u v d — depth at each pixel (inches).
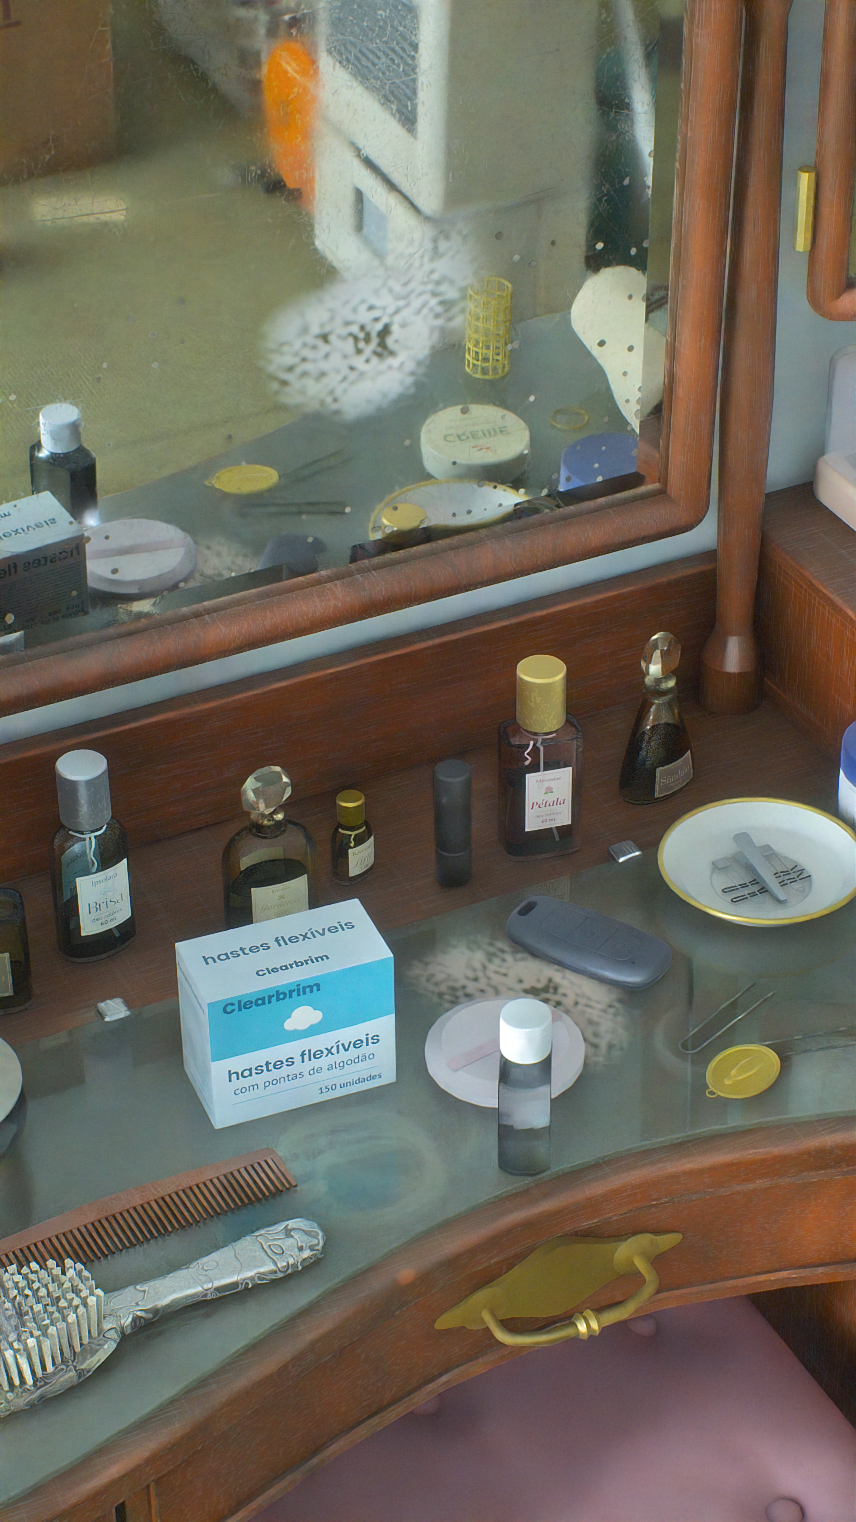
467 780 66.21
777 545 70.68
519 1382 71.82
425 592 67.32
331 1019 60.57
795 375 71.86
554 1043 62.10
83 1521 54.24
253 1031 59.99
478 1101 61.16
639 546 72.44
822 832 67.87
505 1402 71.37
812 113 68.24
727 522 70.30
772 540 70.85
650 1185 60.45
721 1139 61.03
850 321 71.76
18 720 67.19
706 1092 61.64
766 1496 69.43
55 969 65.55
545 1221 59.71
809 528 71.22
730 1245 63.20
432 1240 58.84
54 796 67.17
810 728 71.73
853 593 68.94
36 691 64.19
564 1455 70.10
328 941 60.66
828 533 71.03
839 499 70.99
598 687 72.51
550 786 67.23
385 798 70.38
